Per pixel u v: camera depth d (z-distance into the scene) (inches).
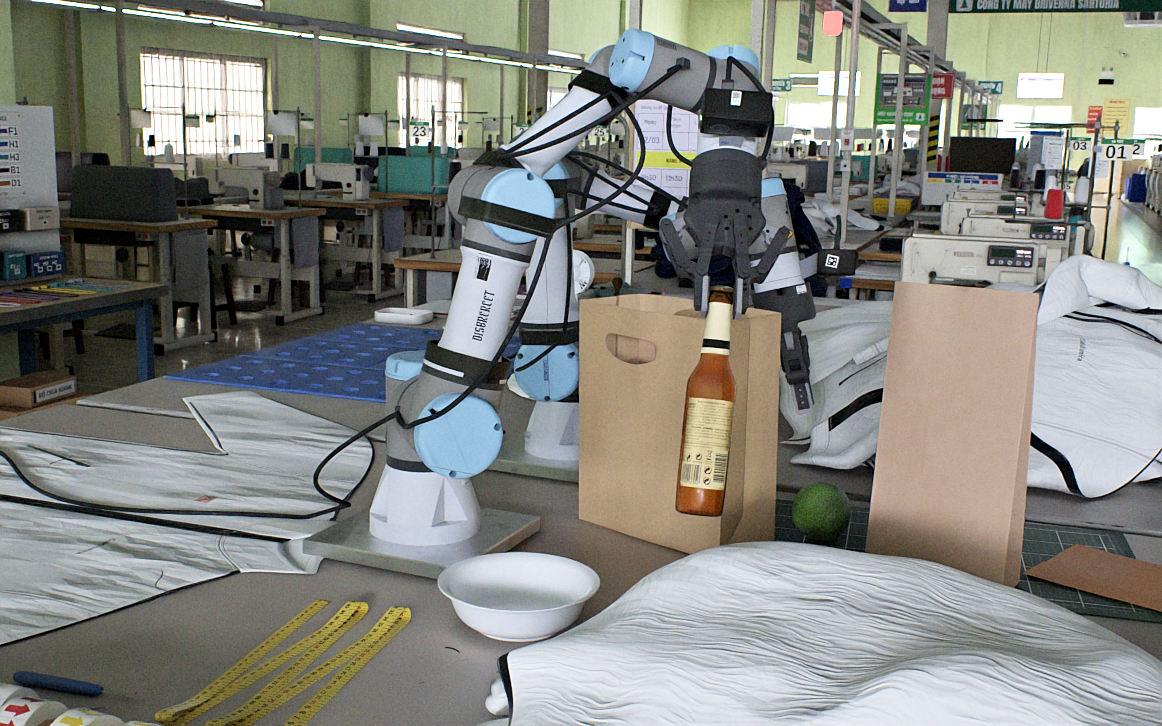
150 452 71.11
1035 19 1170.28
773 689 32.58
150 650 45.31
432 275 223.17
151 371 181.23
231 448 72.58
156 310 337.33
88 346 289.24
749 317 57.86
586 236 267.53
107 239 286.98
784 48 1254.32
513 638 46.31
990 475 51.34
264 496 63.36
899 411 53.28
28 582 51.05
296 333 313.33
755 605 37.41
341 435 76.04
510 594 50.28
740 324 54.01
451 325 50.49
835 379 74.96
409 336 110.86
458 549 54.42
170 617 48.32
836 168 576.13
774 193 61.01
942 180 366.90
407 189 418.06
